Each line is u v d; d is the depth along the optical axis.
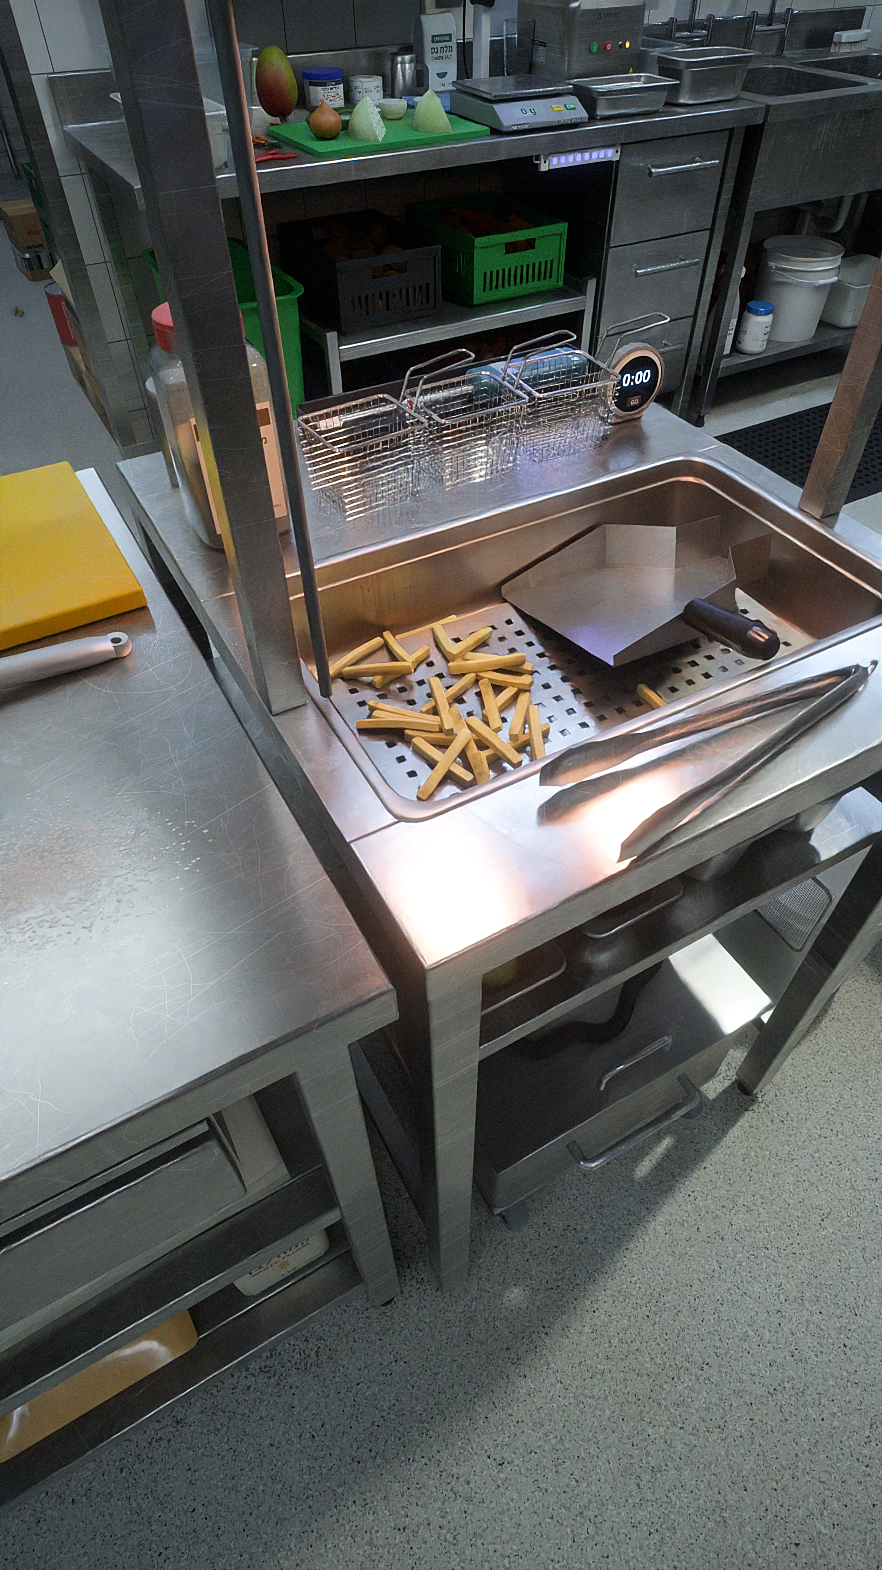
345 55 2.246
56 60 1.993
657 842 0.546
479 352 2.541
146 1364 0.908
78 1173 0.436
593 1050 1.041
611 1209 1.229
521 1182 1.072
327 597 0.779
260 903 0.514
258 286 0.417
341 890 0.830
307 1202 0.771
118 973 0.482
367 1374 1.095
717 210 2.409
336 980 0.479
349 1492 1.016
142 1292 0.723
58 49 1.983
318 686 0.647
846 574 0.785
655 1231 1.209
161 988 0.476
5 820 0.560
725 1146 1.289
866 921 0.946
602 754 0.579
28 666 0.637
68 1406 0.882
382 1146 1.290
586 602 0.836
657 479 0.900
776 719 0.624
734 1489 1.016
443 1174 0.767
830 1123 1.312
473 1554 0.978
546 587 0.879
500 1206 1.111
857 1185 1.250
